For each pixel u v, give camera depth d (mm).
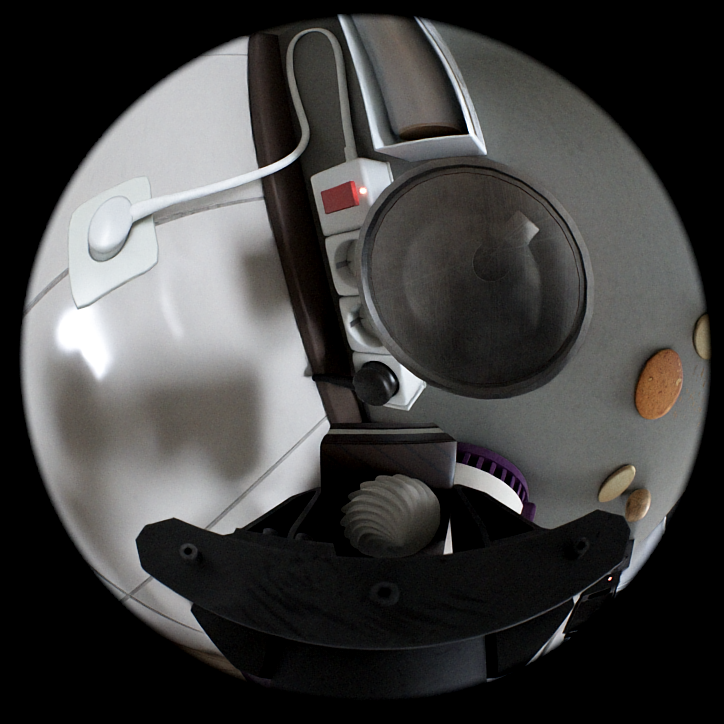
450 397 269
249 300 225
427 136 136
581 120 69
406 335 124
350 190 170
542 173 126
